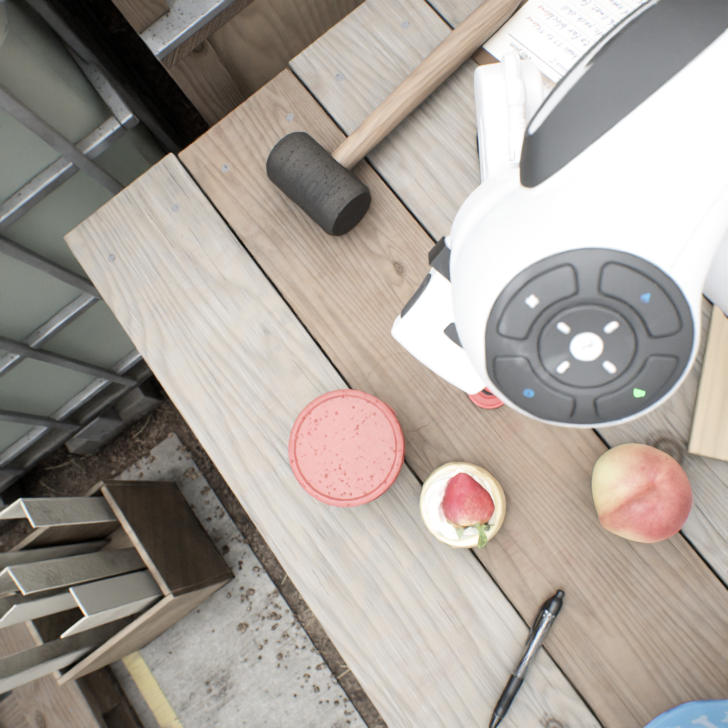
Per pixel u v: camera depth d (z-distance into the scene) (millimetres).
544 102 308
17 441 1322
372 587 684
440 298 389
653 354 240
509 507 674
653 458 596
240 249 771
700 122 239
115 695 1479
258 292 758
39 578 1098
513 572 663
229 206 782
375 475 628
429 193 743
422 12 781
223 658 1488
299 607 1485
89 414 1394
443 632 665
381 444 632
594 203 242
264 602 1493
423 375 710
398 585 680
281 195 773
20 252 877
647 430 664
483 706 648
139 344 772
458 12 773
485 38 739
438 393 705
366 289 737
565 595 652
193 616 1515
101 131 817
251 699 1463
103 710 1401
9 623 1071
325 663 1450
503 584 663
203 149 800
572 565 655
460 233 355
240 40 880
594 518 659
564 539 660
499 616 659
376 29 787
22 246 885
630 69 252
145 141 979
